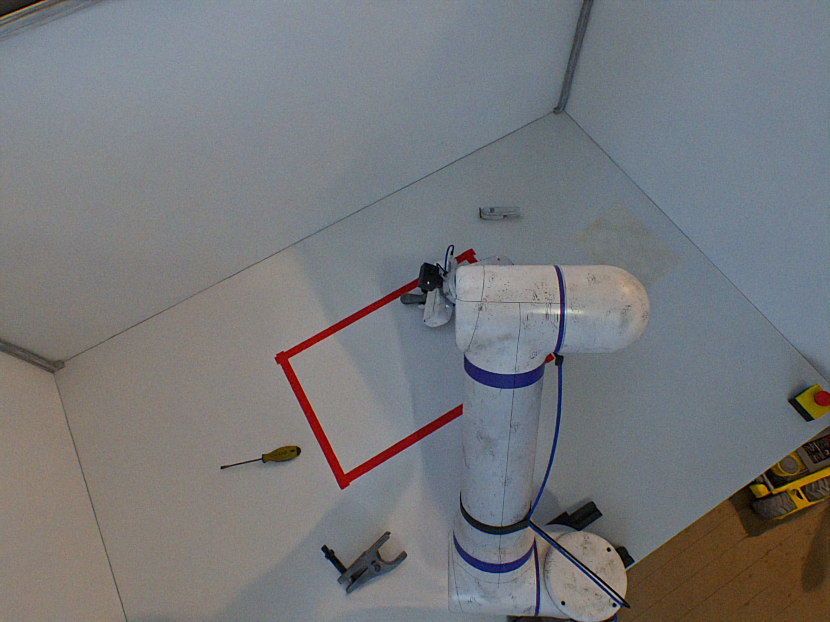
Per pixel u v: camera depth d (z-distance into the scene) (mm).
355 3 1151
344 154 1511
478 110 1672
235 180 1374
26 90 947
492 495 898
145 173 1215
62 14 867
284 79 1210
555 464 1395
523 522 940
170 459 1453
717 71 1276
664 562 2007
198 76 1096
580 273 755
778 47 1119
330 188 1597
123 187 1214
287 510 1382
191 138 1205
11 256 1204
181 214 1370
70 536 1264
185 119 1159
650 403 1449
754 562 1991
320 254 1701
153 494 1416
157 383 1547
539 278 751
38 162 1063
